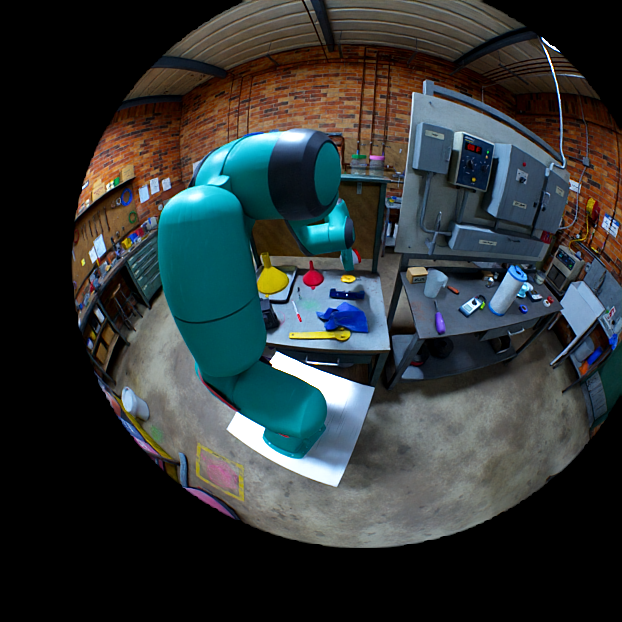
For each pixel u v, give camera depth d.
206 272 0.103
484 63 0.974
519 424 0.658
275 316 0.708
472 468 0.468
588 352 0.576
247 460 0.485
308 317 0.799
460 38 0.606
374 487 0.471
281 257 2.630
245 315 0.142
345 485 0.481
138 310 1.142
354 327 0.766
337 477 0.233
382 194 0.845
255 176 0.132
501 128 0.565
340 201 0.554
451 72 1.411
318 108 1.936
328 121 2.073
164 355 0.907
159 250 0.082
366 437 0.838
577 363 0.675
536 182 0.583
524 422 0.650
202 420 0.606
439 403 1.043
